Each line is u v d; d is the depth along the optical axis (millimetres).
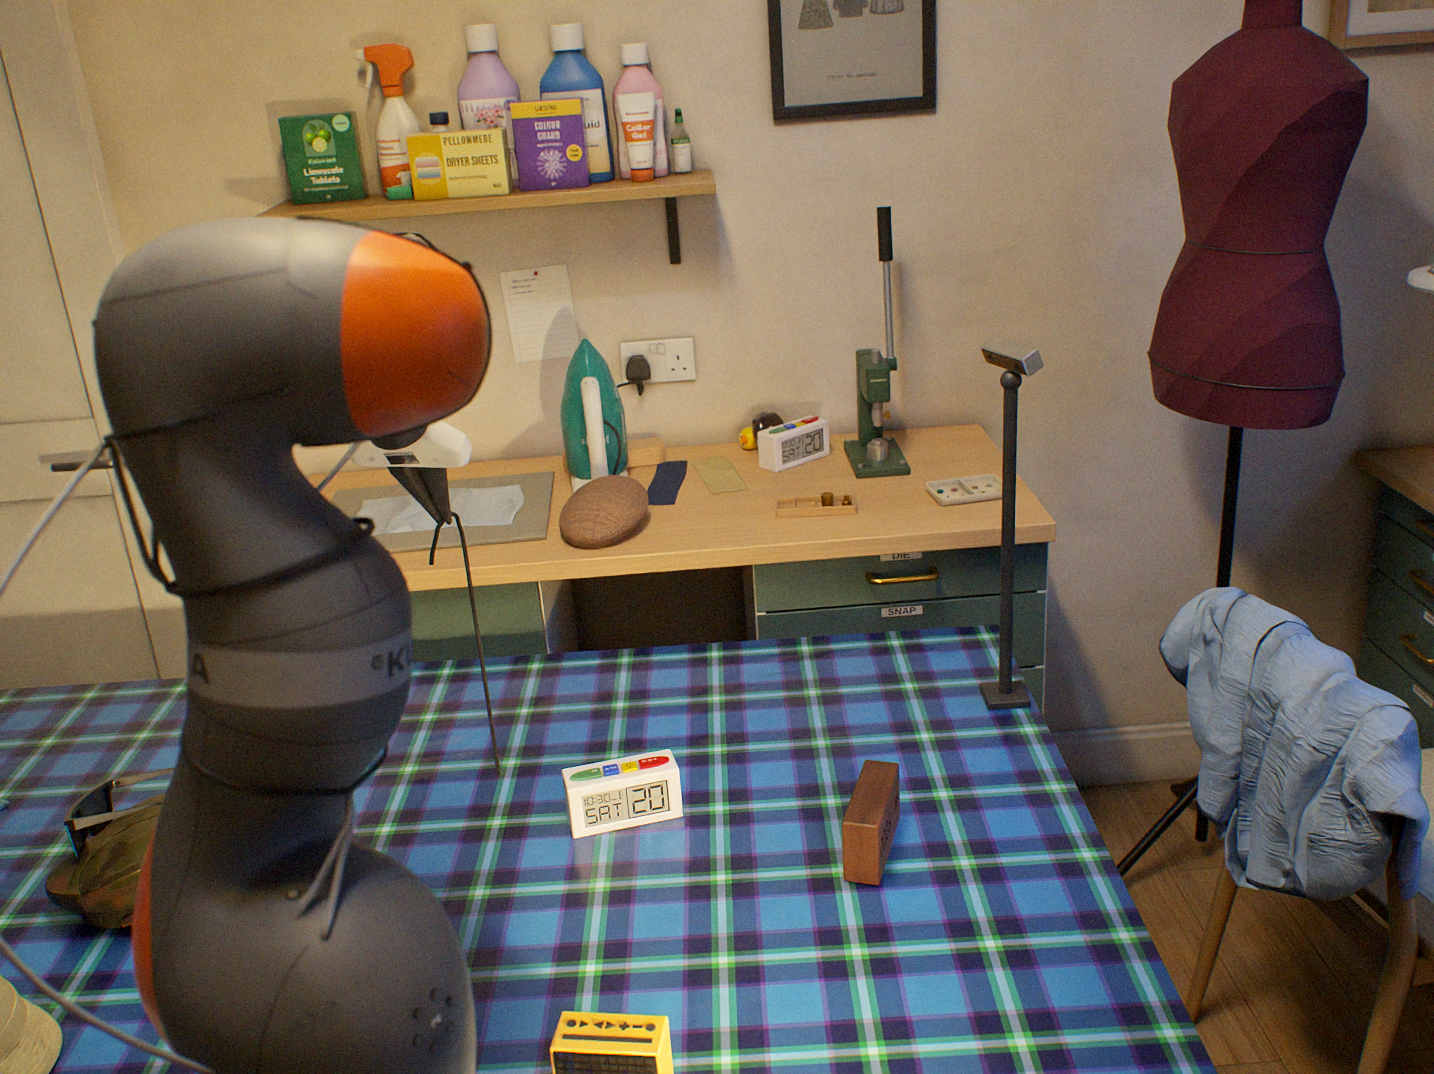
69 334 2360
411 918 825
